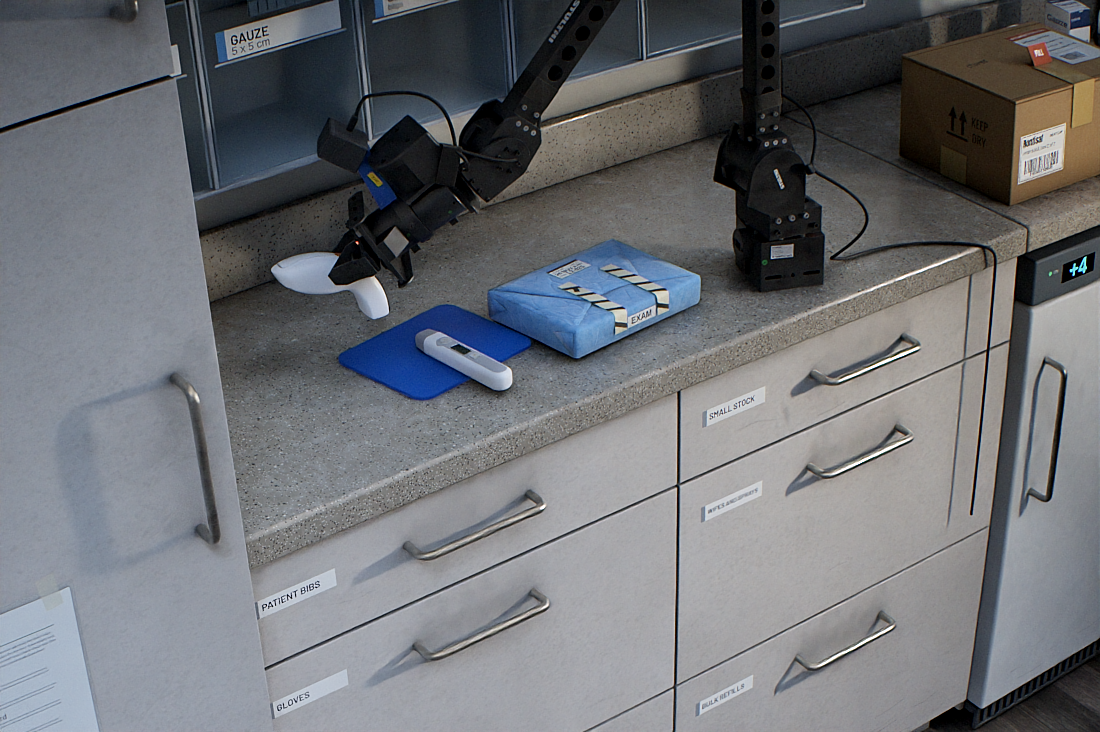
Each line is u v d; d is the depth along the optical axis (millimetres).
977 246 2223
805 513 2333
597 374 2045
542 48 1935
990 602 2697
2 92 1390
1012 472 2539
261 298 2263
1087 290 2413
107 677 1756
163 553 1714
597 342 2071
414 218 1980
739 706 2470
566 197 2412
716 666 2400
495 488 2025
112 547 1680
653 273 2137
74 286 1518
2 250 1465
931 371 2323
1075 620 2842
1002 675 2799
